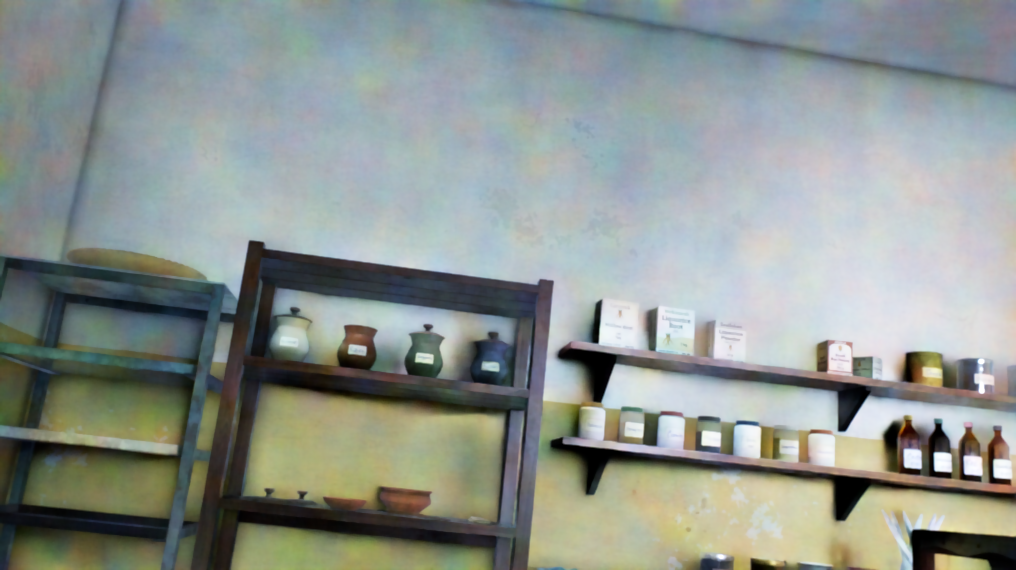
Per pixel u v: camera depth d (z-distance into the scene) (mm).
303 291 2977
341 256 3022
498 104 3231
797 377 2953
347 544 2812
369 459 2882
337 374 2517
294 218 3030
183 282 2440
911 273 3308
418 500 2669
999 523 3131
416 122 3171
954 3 3053
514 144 3204
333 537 2811
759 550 2991
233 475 2765
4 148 2396
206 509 2385
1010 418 3230
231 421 2446
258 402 2874
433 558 2839
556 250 3134
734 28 3360
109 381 2825
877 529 3064
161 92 3066
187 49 3115
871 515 3073
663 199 3236
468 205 3127
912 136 3445
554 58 3306
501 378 2669
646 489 2984
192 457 2337
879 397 3177
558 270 3118
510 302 2814
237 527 2778
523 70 3277
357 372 2526
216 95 3091
